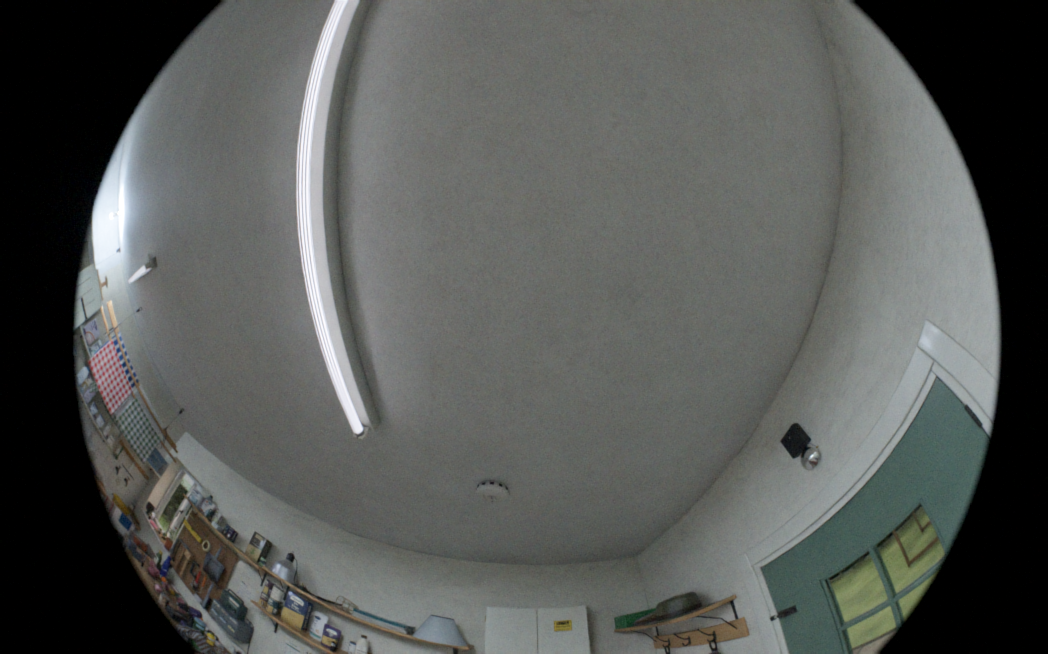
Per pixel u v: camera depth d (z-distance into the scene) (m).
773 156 0.327
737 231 0.420
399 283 0.467
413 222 0.414
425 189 0.387
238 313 0.466
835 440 0.373
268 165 0.300
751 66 0.220
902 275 0.174
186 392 0.682
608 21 0.223
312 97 0.205
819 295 0.479
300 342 0.521
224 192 0.289
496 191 0.397
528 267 0.462
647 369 0.573
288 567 0.706
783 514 0.477
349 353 0.496
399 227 0.416
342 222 0.398
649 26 0.219
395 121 0.318
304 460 0.798
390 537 1.162
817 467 0.411
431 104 0.311
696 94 0.290
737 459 0.785
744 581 0.480
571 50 0.266
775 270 0.454
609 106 0.322
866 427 0.275
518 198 0.404
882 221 0.204
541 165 0.378
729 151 0.341
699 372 0.584
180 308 0.415
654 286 0.481
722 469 0.836
